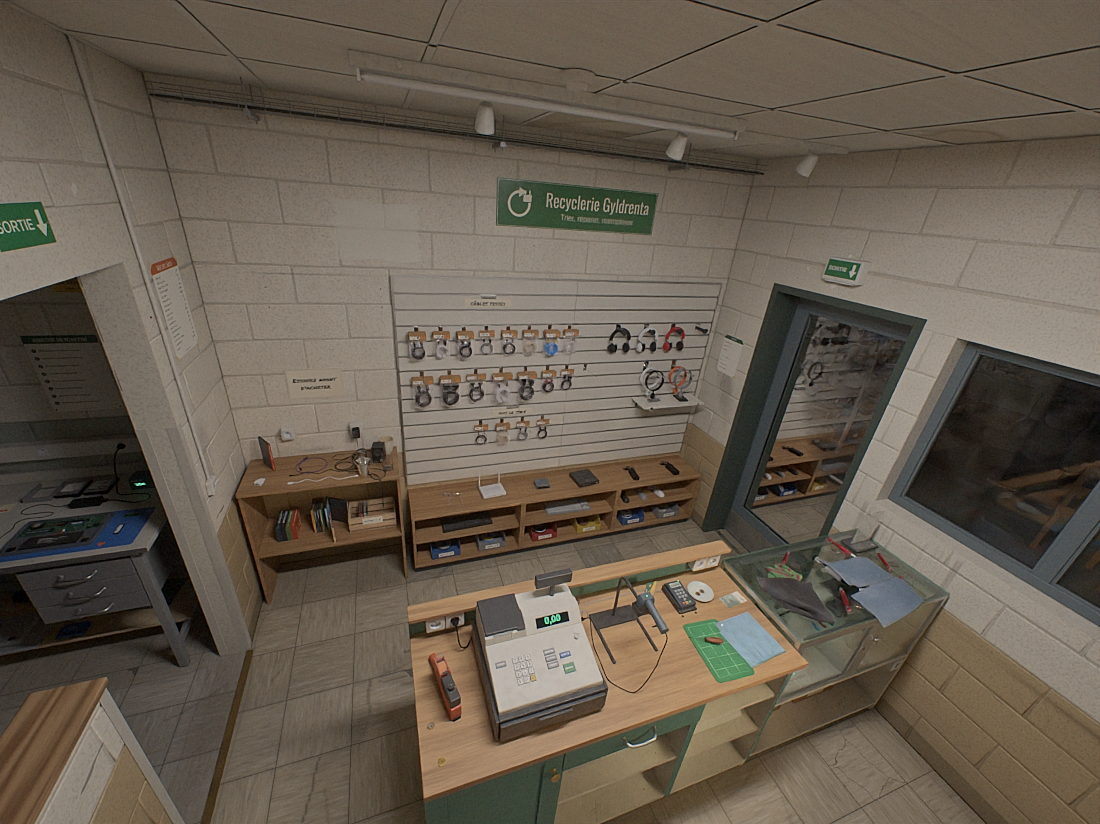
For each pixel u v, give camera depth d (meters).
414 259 2.632
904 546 2.384
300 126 2.195
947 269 2.102
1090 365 1.700
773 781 2.231
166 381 1.917
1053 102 1.290
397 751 2.222
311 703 2.395
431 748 1.447
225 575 2.371
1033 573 1.981
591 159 2.713
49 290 2.159
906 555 2.378
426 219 2.560
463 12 1.015
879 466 2.471
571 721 1.555
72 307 2.215
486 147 2.500
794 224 2.851
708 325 3.536
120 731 1.421
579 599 2.037
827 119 1.771
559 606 1.719
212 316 2.426
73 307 2.216
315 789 2.058
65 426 2.428
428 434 3.149
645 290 3.210
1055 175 1.747
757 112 1.720
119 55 1.692
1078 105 1.308
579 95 1.627
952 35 0.920
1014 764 2.017
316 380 2.749
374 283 2.620
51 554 2.033
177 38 1.408
